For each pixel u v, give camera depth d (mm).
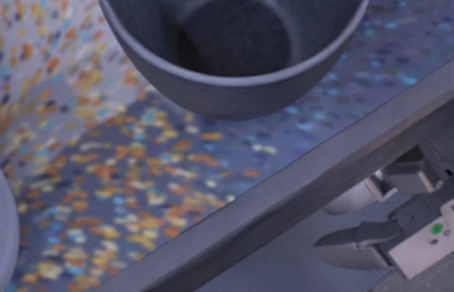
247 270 1066
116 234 353
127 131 367
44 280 346
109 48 380
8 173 361
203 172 361
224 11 379
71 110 371
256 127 368
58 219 355
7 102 372
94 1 388
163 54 369
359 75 376
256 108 325
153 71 308
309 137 367
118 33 305
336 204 607
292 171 363
